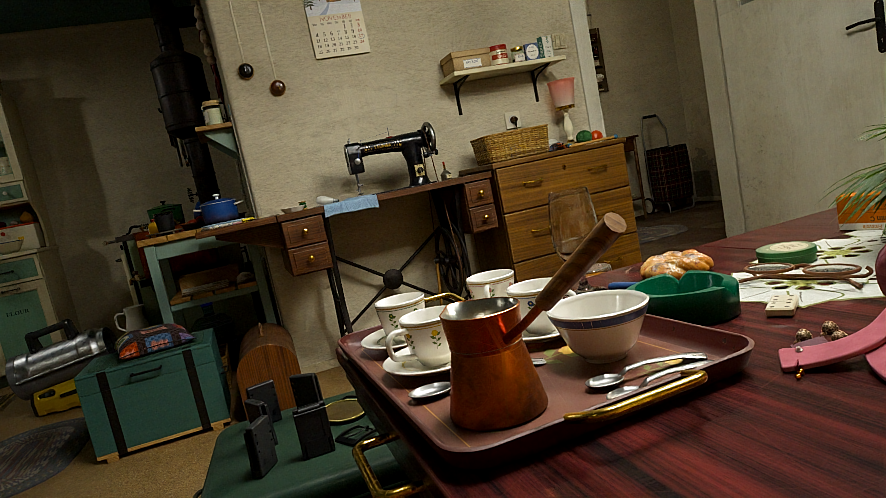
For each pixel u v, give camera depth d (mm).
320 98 2802
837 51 2943
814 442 353
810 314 565
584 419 385
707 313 590
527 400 449
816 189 3199
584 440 412
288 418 1085
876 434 348
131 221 4602
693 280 671
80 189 4479
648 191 6092
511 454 392
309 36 2769
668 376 479
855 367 438
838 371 437
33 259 3977
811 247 737
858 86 2896
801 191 3275
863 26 2815
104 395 2218
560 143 2868
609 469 369
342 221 2870
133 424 2257
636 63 5954
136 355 2267
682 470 352
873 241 780
